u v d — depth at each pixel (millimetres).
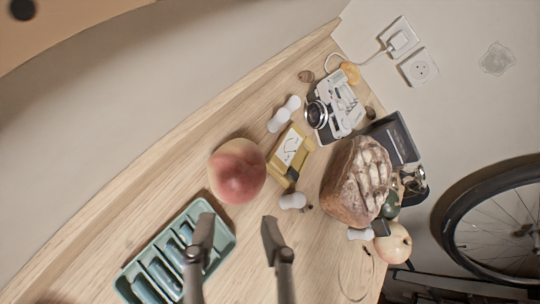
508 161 384
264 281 241
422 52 398
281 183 296
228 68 200
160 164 191
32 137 57
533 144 316
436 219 679
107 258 164
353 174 276
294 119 361
